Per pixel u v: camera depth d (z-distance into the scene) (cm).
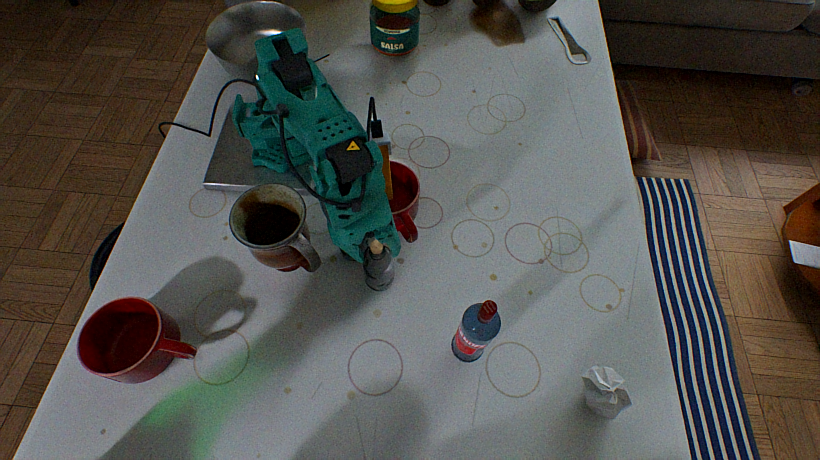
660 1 148.9
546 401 51.4
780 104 179.2
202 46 190.4
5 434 114.6
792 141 169.5
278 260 52.3
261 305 56.6
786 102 179.9
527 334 55.3
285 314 56.1
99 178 155.1
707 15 151.1
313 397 51.2
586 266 60.2
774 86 184.4
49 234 143.8
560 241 62.0
